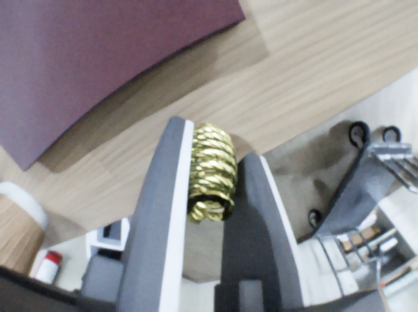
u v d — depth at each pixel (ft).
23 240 0.309
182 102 0.281
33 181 0.360
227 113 0.295
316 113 0.300
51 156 0.320
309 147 4.010
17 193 0.355
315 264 5.100
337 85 0.271
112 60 0.190
